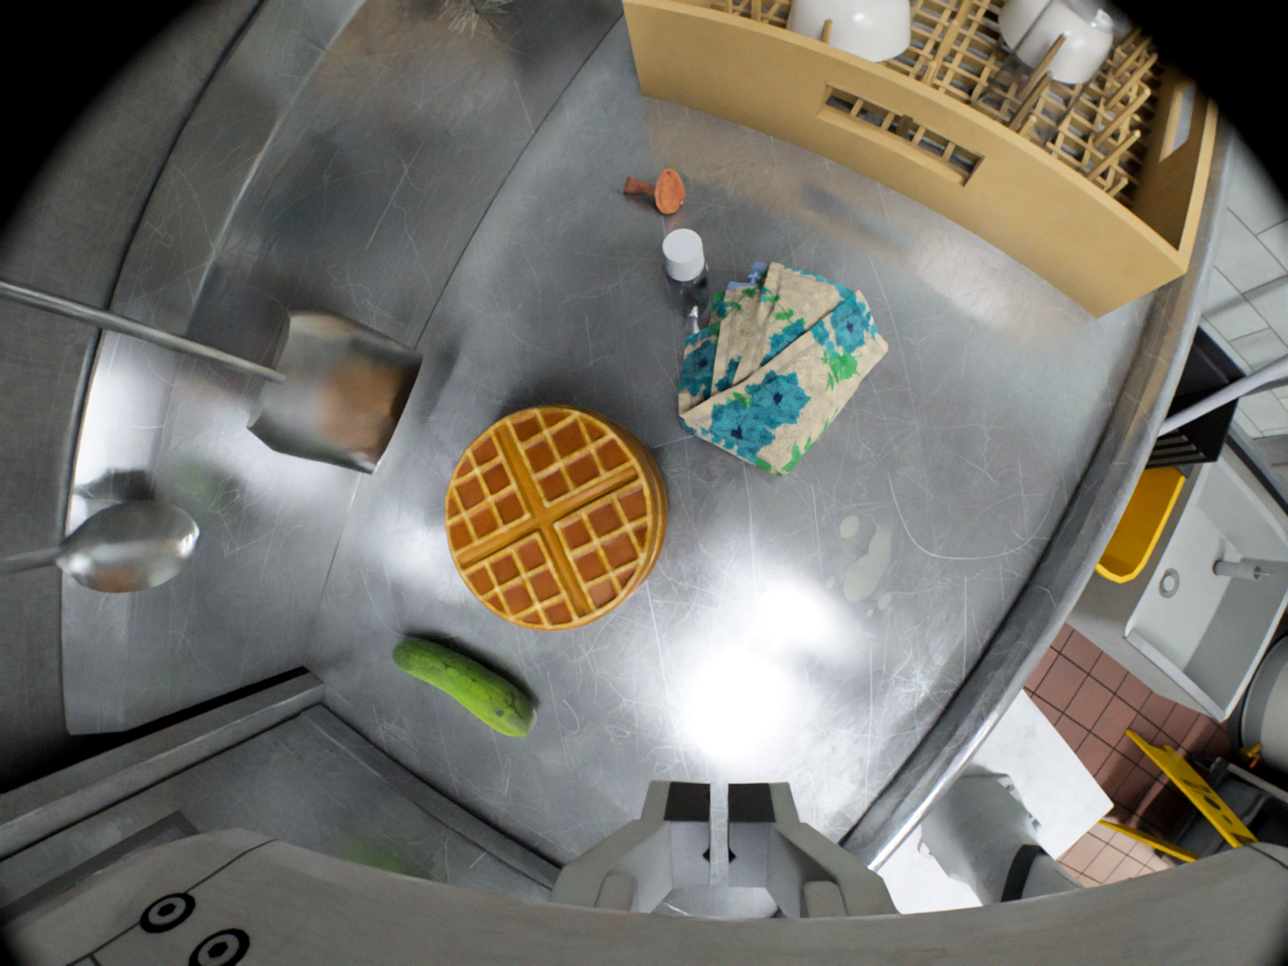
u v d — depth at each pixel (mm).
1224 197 208
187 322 195
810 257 329
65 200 109
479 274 372
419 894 53
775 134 311
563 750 425
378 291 316
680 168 331
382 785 424
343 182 230
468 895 53
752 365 305
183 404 219
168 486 234
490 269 370
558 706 419
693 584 383
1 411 128
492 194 354
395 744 461
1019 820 466
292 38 142
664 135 328
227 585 320
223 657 345
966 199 273
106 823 216
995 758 550
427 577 422
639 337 360
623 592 316
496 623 417
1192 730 1052
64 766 227
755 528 369
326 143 202
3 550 153
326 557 427
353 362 233
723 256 339
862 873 61
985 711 322
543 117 337
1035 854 394
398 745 460
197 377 219
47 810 176
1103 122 246
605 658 405
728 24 220
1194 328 243
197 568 284
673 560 383
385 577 430
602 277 357
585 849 439
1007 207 256
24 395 137
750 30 218
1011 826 457
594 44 315
